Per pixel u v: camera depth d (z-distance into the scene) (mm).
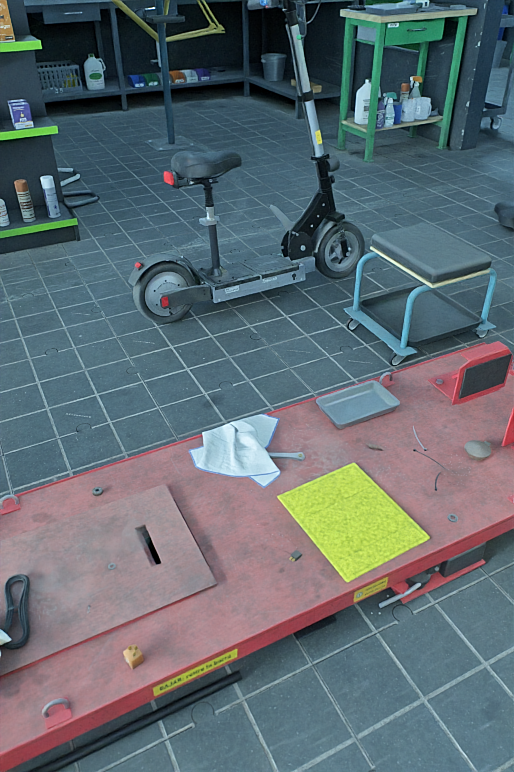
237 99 5804
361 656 1349
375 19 3709
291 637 1387
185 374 2215
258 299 2660
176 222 3375
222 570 1331
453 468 1575
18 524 1442
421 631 1396
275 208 2564
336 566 1332
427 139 4634
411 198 3631
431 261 2086
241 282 2466
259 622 1231
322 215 2612
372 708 1260
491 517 1443
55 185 3256
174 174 2245
